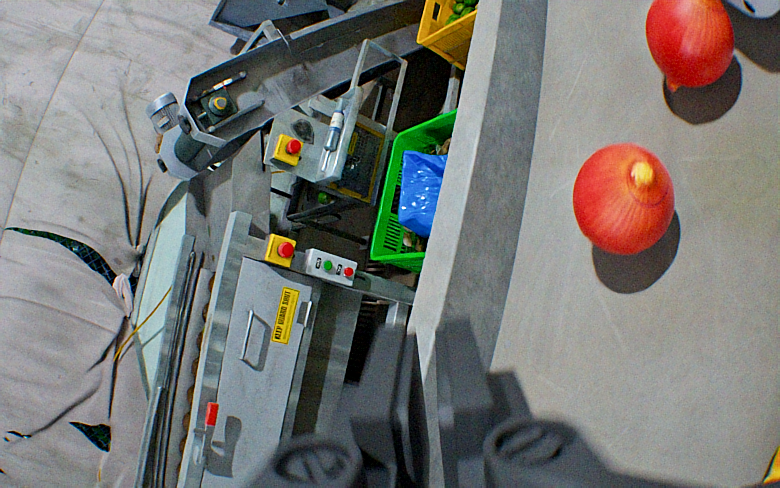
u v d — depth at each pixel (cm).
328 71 141.1
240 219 113.8
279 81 131.4
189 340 180.3
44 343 192.4
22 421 177.0
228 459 106.8
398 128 207.7
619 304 28.0
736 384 19.0
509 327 35.8
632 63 31.2
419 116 195.4
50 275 196.3
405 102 209.6
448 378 6.4
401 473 5.6
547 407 30.3
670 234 25.9
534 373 32.3
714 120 24.1
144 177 230.8
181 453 166.3
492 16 37.7
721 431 18.8
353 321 137.4
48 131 198.5
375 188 138.7
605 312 28.8
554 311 32.6
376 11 153.3
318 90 138.9
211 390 106.6
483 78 36.4
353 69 146.6
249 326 108.7
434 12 169.8
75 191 205.6
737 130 22.4
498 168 36.4
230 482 106.2
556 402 29.8
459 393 5.6
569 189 34.5
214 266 181.4
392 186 140.8
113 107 218.8
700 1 19.3
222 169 159.5
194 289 184.0
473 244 34.8
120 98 220.5
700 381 21.2
